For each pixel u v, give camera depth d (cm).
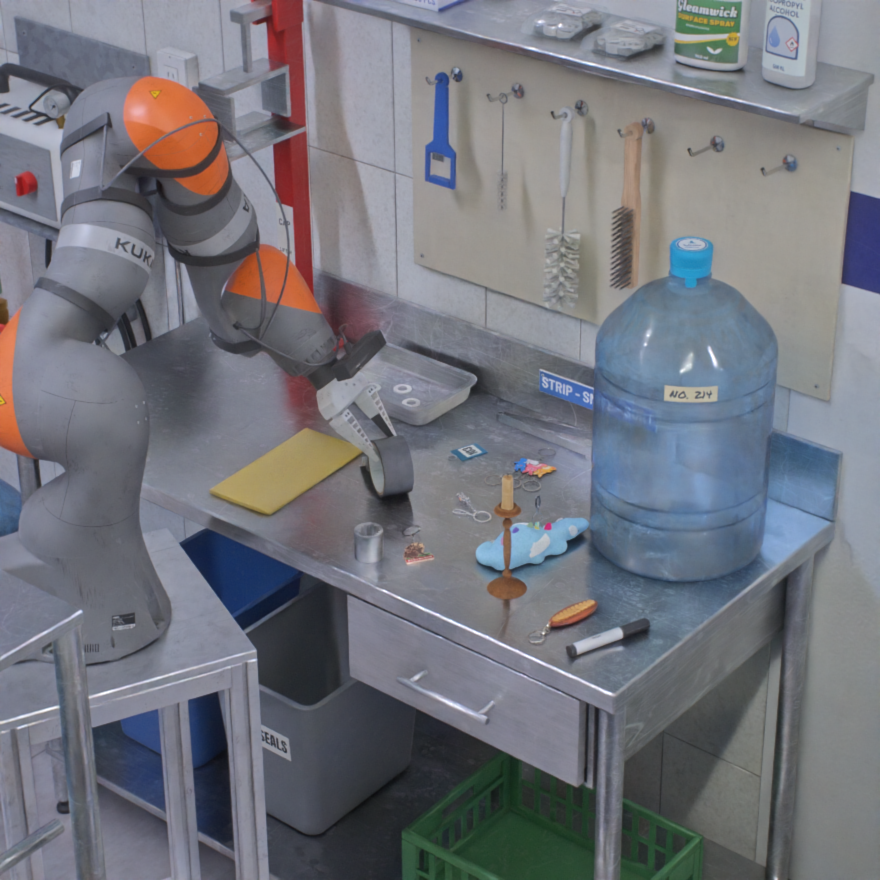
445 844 376.5
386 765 388.2
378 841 377.4
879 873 358.9
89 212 301.5
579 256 347.5
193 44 389.5
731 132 319.2
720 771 373.6
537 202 348.9
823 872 367.0
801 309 323.2
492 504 340.3
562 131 333.4
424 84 355.1
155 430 362.7
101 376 293.9
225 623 316.6
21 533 307.1
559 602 315.6
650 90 325.8
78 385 292.4
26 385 293.5
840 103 297.7
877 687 343.8
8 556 305.2
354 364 332.3
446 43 348.6
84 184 304.8
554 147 342.2
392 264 378.0
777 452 336.4
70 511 300.5
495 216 356.0
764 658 356.8
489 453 354.6
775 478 338.6
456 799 387.2
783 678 346.5
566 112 332.2
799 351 326.4
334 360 339.2
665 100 324.7
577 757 305.8
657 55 309.5
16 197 404.4
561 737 306.3
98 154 307.1
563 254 344.3
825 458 330.8
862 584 337.6
